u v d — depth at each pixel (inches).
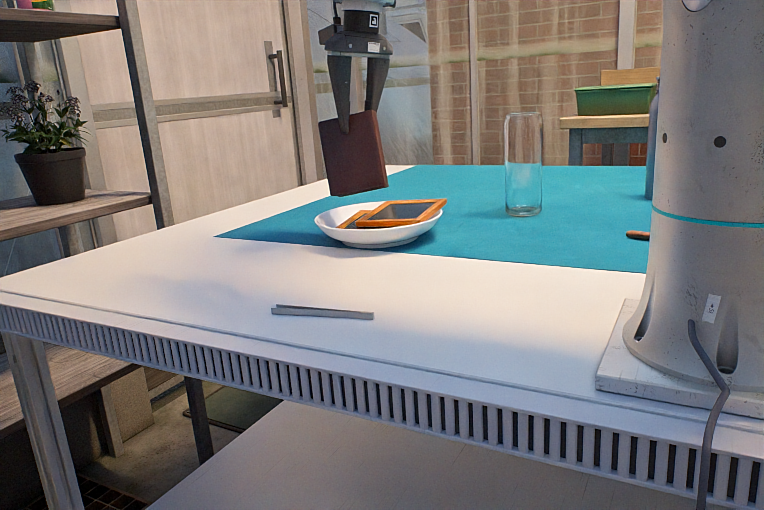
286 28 95.26
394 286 29.23
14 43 57.19
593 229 36.95
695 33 15.99
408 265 32.41
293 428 55.40
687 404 17.27
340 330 24.41
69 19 44.76
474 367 20.53
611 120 62.70
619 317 22.38
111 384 68.92
